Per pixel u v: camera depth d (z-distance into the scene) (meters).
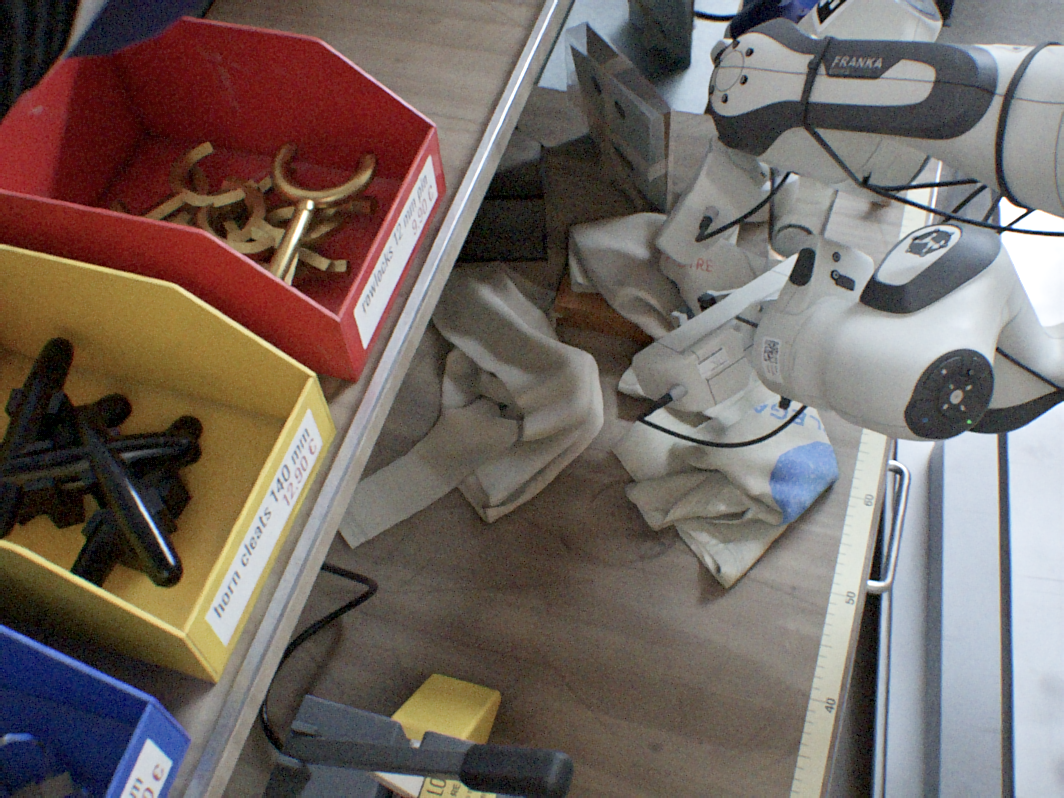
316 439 0.707
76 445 0.674
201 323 0.671
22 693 0.648
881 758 1.745
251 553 0.655
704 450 1.096
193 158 0.831
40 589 0.607
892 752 1.733
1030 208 0.789
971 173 0.769
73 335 0.730
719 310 1.062
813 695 1.014
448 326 1.233
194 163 0.831
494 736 1.008
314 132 0.825
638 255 1.229
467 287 1.236
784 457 1.102
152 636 0.614
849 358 0.888
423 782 0.854
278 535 0.685
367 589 1.085
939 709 1.670
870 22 0.932
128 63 0.819
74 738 0.635
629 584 1.077
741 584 1.073
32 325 0.736
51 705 0.645
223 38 0.773
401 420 1.181
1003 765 1.060
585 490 1.131
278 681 1.041
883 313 0.900
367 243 0.812
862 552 1.084
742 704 1.013
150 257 0.704
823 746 0.991
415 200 0.781
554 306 1.211
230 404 0.742
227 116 0.836
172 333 0.690
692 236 1.047
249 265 0.681
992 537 1.800
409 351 0.781
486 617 1.066
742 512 1.105
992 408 0.944
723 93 0.894
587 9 2.029
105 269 0.658
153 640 0.620
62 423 0.699
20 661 0.587
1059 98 0.705
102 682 0.575
